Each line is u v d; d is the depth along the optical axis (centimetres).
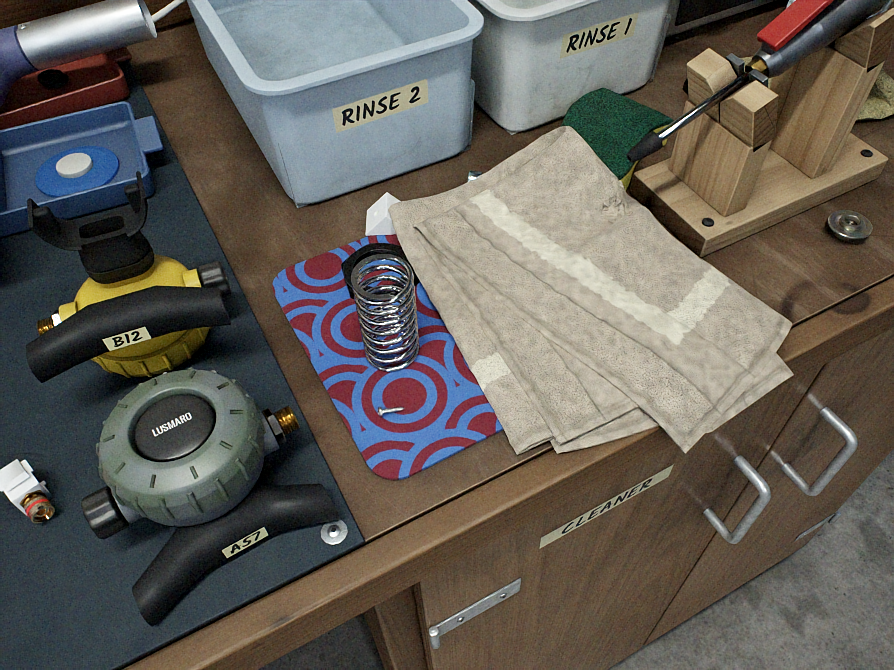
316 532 37.1
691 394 41.1
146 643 33.9
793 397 53.6
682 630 120.8
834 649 118.5
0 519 37.9
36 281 48.5
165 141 57.9
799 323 45.8
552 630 69.2
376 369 43.5
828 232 50.5
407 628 53.8
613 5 52.9
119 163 55.6
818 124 48.8
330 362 43.9
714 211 49.2
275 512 35.5
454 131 54.1
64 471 39.6
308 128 47.8
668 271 45.9
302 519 36.1
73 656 33.6
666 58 64.6
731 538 62.8
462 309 44.5
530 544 47.7
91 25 56.2
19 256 50.0
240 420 33.9
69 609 34.9
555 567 54.4
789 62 43.5
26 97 61.3
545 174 49.3
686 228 49.0
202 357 44.3
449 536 37.3
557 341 43.1
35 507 36.6
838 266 48.4
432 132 53.2
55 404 42.3
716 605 123.2
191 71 64.7
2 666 33.4
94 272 40.5
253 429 34.2
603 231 47.8
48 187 53.4
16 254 50.2
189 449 33.0
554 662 81.3
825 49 46.1
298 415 41.5
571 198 49.1
